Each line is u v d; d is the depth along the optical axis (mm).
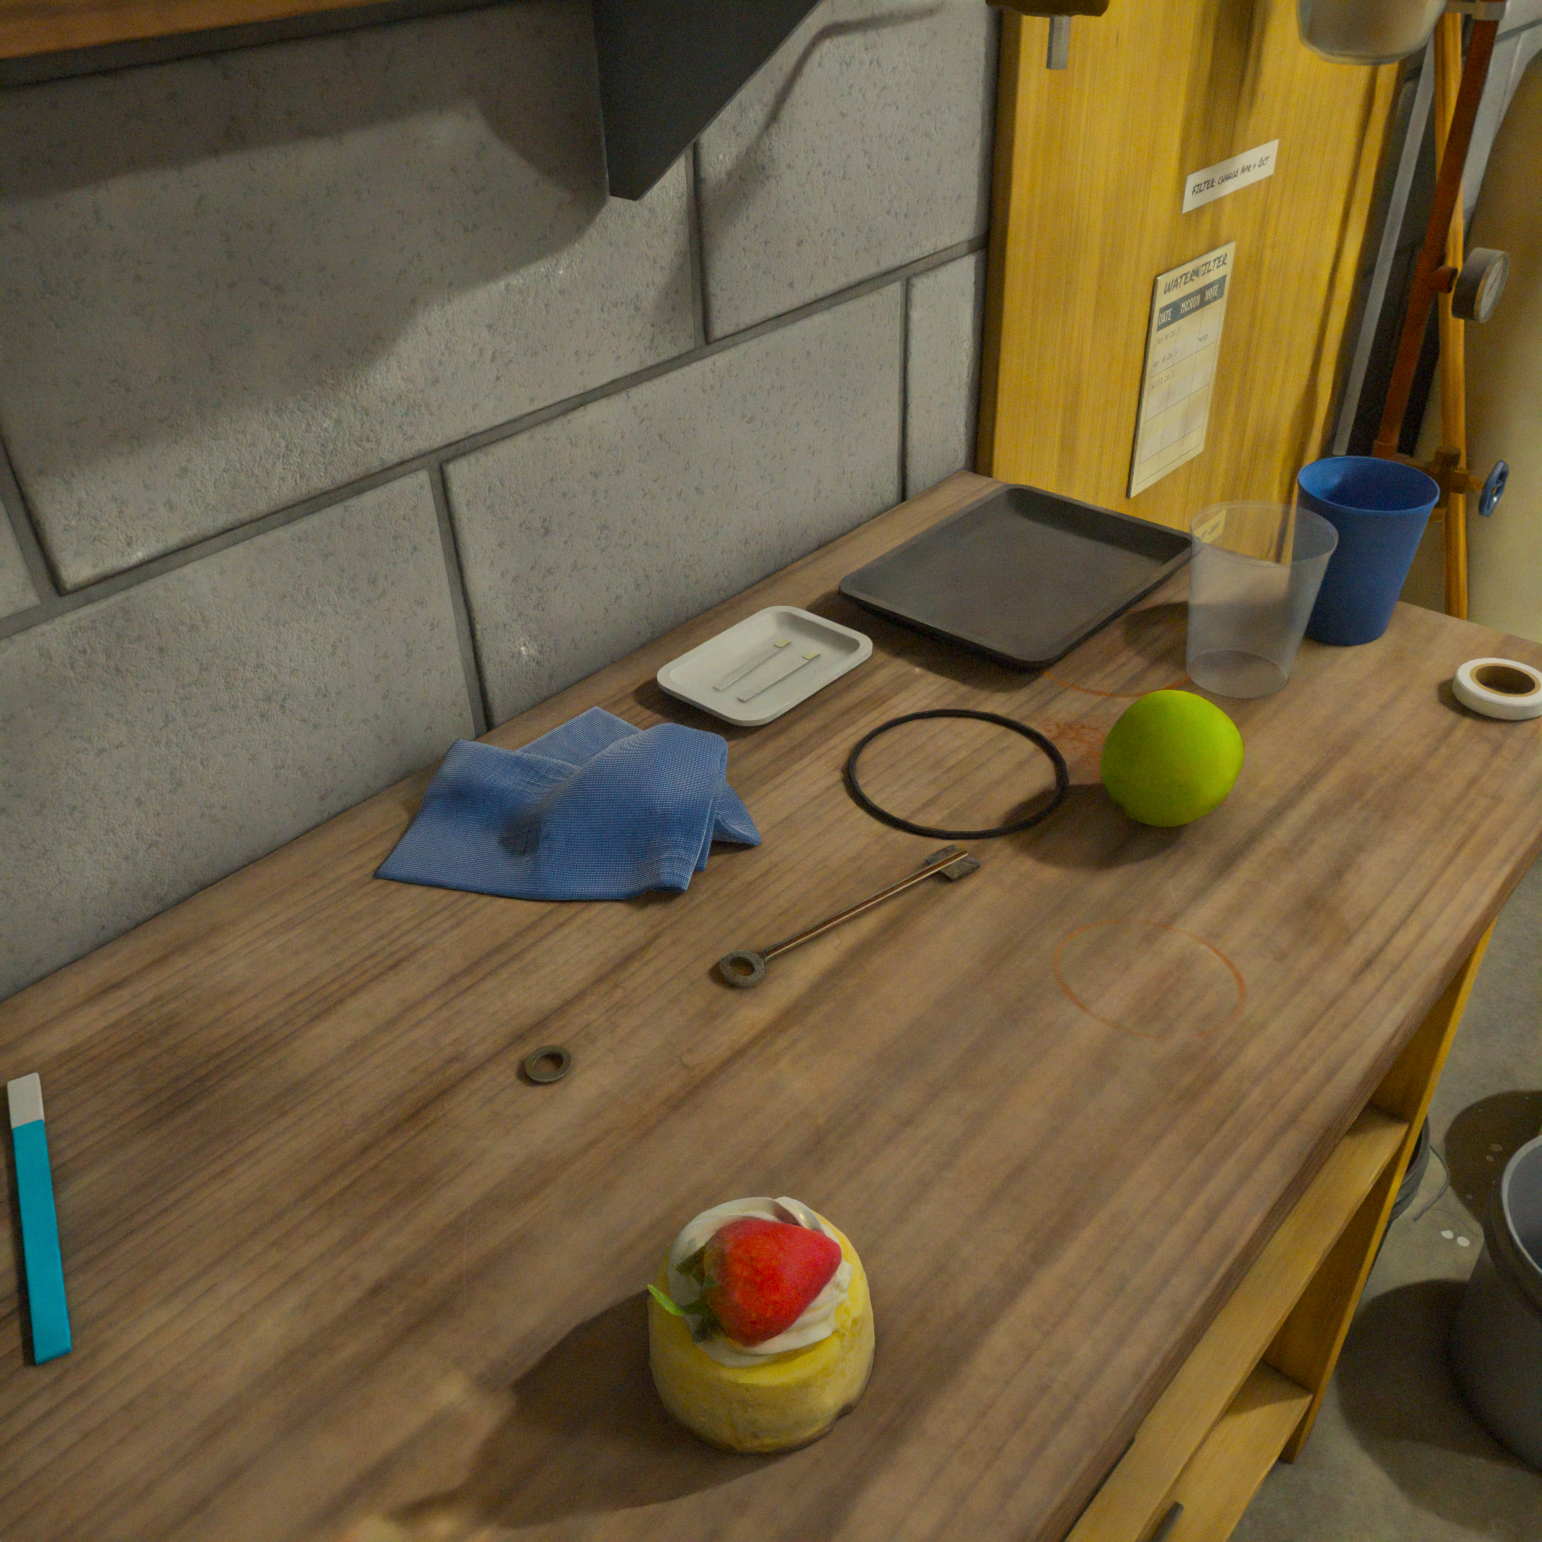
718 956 662
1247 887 690
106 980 662
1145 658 867
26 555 594
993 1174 555
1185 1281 514
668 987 646
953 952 659
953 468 1104
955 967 651
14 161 531
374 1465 467
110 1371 498
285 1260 533
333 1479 464
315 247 635
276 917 695
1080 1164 558
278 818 739
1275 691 832
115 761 656
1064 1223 536
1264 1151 560
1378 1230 1122
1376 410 1817
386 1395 487
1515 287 1465
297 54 597
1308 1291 1193
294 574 690
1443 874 694
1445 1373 1387
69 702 628
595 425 804
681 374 841
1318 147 1342
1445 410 1534
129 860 681
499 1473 464
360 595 725
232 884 716
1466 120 1338
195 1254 537
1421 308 1443
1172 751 690
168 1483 465
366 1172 566
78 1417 484
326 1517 454
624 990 646
